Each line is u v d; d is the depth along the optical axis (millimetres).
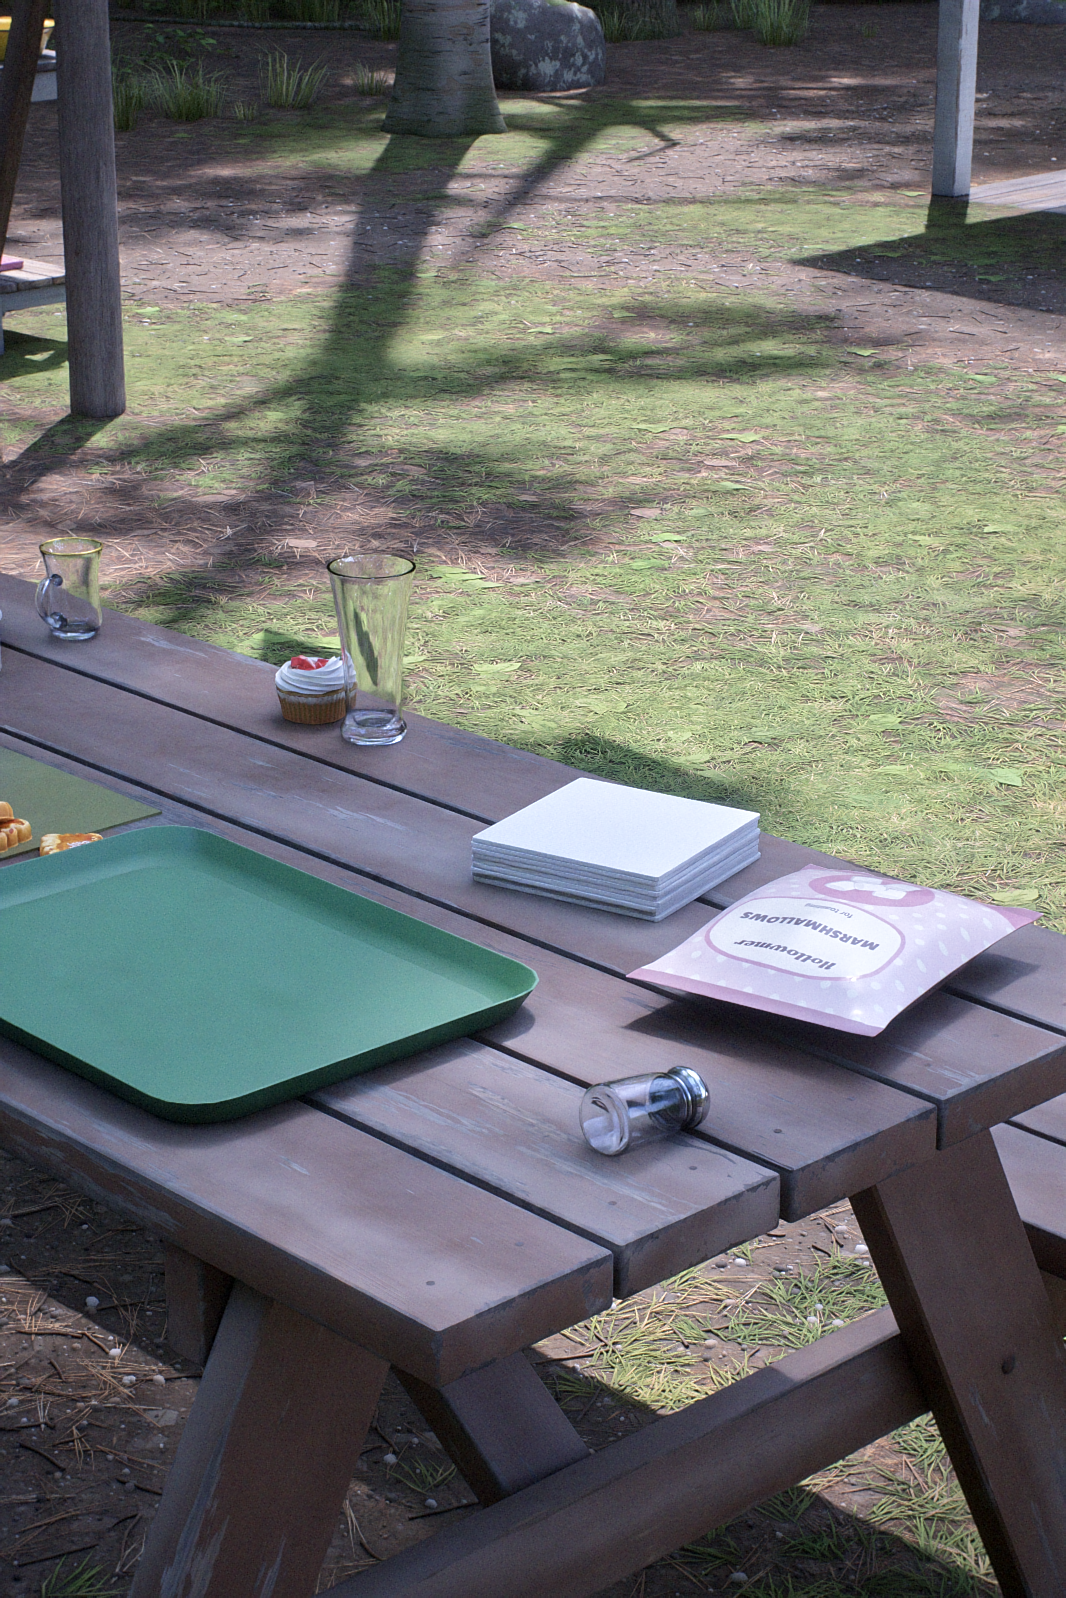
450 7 11250
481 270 8946
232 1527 2028
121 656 3020
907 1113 2090
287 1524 2063
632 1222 1945
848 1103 2104
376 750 2768
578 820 2501
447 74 11297
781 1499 3047
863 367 7764
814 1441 2508
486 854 2461
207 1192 1981
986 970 2315
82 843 2511
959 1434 2595
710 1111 2092
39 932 2372
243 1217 1950
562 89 12517
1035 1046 2190
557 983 2290
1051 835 4742
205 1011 2237
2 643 3066
